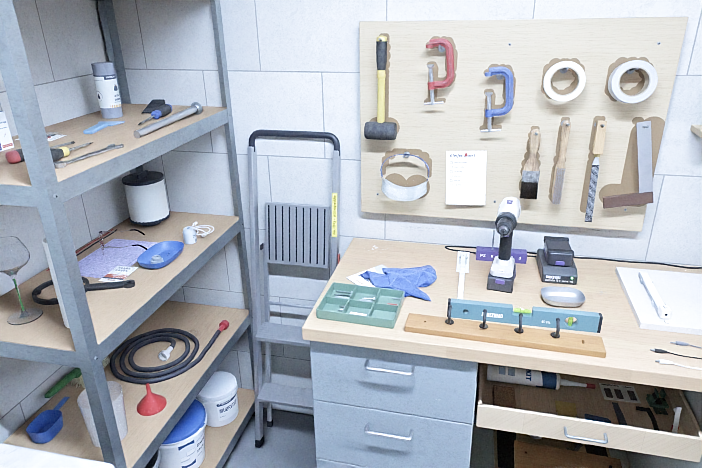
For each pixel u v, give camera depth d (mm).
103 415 1378
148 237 1929
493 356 1386
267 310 2184
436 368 1471
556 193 1698
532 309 1478
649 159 1619
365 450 1649
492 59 1652
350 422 1619
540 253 1781
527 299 1610
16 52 1043
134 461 1539
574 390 1675
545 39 1597
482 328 1443
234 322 2178
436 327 1452
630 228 1753
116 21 1934
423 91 1737
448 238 1958
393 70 1733
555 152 1715
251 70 1886
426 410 1534
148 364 1941
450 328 1446
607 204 1692
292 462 2207
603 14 1573
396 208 1917
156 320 2204
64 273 1220
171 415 1705
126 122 1715
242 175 2056
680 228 1755
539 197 1782
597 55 1582
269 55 1851
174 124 1678
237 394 2410
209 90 1953
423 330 1450
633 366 1318
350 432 1635
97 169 1286
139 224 2041
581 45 1581
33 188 1146
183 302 2329
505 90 1677
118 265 1723
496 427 1538
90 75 1871
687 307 1523
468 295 1637
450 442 1559
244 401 2367
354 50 1777
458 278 1735
